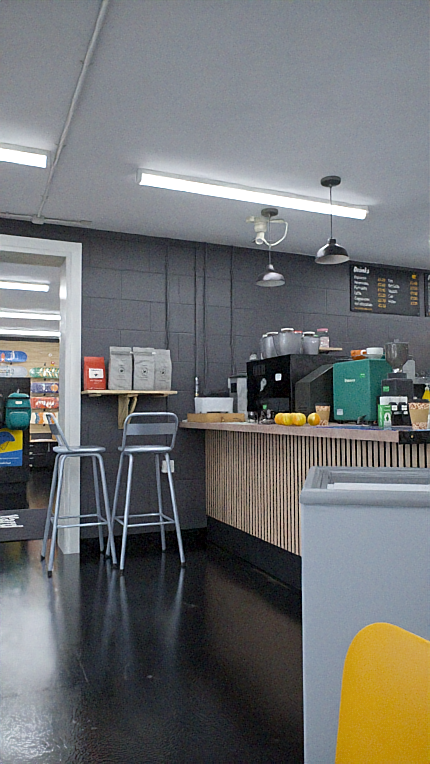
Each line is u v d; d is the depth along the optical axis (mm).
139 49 2074
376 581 1307
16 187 3338
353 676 406
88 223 3965
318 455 2917
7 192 3413
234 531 3849
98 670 2121
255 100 2418
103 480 3605
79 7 1857
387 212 3791
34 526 4775
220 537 4066
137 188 3362
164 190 3395
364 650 401
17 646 2343
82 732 1711
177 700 1898
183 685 2001
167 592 3034
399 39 2026
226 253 4498
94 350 4044
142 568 3502
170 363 4075
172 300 4297
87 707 1856
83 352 4013
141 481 4130
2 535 4431
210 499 4225
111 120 2577
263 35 2000
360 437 2247
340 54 2109
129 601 2893
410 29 1973
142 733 1704
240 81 2278
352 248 4627
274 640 2390
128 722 1765
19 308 7209
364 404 3058
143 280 4215
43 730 1723
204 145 2824
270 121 2594
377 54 2110
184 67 2184
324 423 2974
